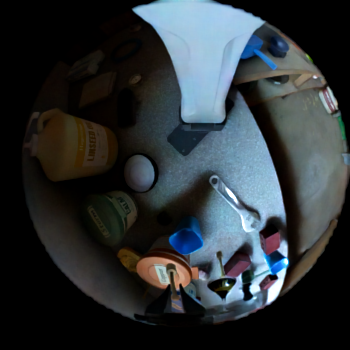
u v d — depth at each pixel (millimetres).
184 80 94
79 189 385
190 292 297
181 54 63
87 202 258
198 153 352
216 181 348
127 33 373
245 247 341
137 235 378
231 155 343
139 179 336
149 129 365
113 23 274
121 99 347
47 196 224
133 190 336
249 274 309
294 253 1123
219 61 66
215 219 350
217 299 354
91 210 260
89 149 248
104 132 314
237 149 340
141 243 377
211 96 116
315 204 1092
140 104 367
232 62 67
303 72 408
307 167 1115
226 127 342
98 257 309
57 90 317
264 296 322
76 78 372
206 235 354
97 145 275
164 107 359
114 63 378
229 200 337
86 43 308
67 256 187
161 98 359
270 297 315
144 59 364
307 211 1113
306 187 1119
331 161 1032
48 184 244
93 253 300
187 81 96
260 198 335
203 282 358
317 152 1084
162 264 243
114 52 370
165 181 363
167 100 358
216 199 349
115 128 377
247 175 339
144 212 372
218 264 352
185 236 327
